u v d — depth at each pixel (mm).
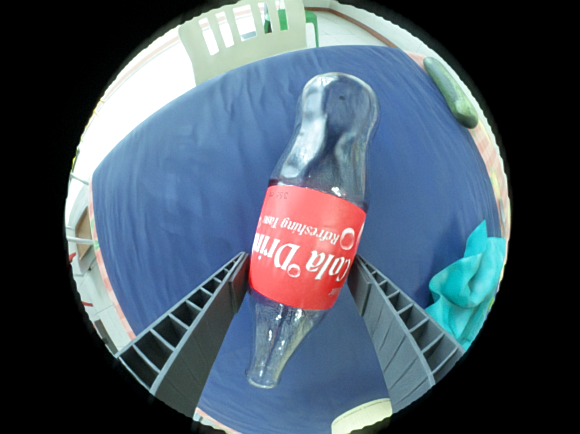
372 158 146
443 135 154
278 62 157
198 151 144
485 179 151
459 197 145
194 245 135
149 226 136
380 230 139
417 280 135
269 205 93
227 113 148
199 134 146
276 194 91
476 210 144
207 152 144
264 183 141
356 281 92
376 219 140
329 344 128
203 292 67
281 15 571
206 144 145
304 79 155
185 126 147
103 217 135
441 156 150
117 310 125
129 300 127
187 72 1007
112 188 139
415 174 146
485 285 91
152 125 146
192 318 60
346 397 120
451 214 143
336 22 1149
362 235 138
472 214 144
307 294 80
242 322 129
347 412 114
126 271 130
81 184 892
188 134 146
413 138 150
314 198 81
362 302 79
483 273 101
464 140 156
